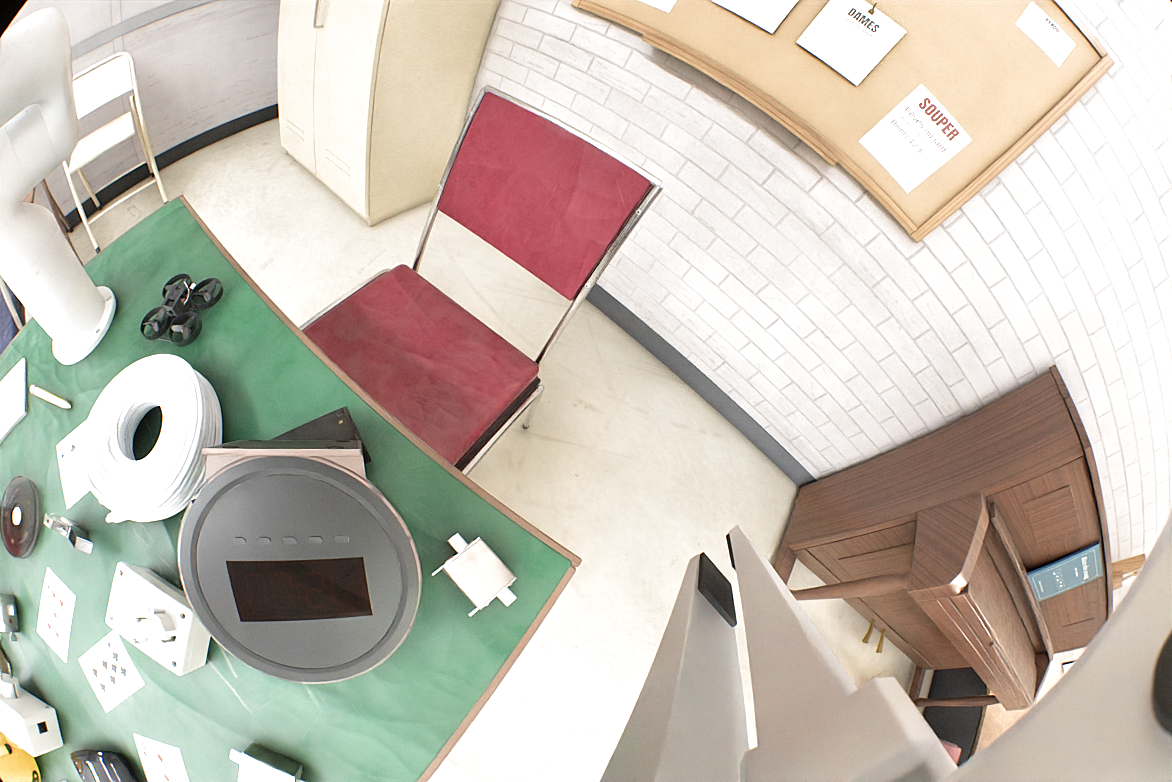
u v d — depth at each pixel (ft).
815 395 4.108
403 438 1.180
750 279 3.685
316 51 2.404
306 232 3.844
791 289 3.494
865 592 2.804
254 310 1.108
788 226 3.094
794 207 2.940
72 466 0.521
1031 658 2.290
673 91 2.730
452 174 2.053
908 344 3.063
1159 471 1.239
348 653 0.664
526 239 2.156
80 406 0.600
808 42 1.797
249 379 1.015
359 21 1.970
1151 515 1.388
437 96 3.310
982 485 2.287
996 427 2.461
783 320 3.768
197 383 0.785
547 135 1.747
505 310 4.508
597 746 2.718
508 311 4.519
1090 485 1.462
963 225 2.084
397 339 2.212
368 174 3.534
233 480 0.562
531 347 4.418
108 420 0.573
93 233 2.143
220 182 3.513
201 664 0.558
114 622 0.386
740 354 4.366
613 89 2.967
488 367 2.383
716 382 4.847
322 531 0.669
